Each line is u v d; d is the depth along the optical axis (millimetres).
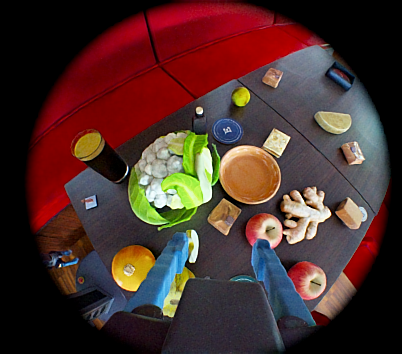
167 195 279
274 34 1302
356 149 452
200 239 370
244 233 379
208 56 1107
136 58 925
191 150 262
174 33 950
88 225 366
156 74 1017
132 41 831
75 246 1277
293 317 75
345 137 495
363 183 440
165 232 371
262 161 436
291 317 75
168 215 335
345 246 375
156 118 889
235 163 430
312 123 504
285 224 368
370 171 457
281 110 514
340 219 399
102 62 809
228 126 474
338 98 561
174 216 325
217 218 362
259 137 472
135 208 275
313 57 652
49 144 810
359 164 462
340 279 1277
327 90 572
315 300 331
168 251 159
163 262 137
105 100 925
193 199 269
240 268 353
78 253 1260
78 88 817
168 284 122
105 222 371
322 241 379
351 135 501
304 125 499
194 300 50
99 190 397
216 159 336
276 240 314
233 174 418
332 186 431
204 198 287
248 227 338
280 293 101
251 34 1263
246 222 388
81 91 842
